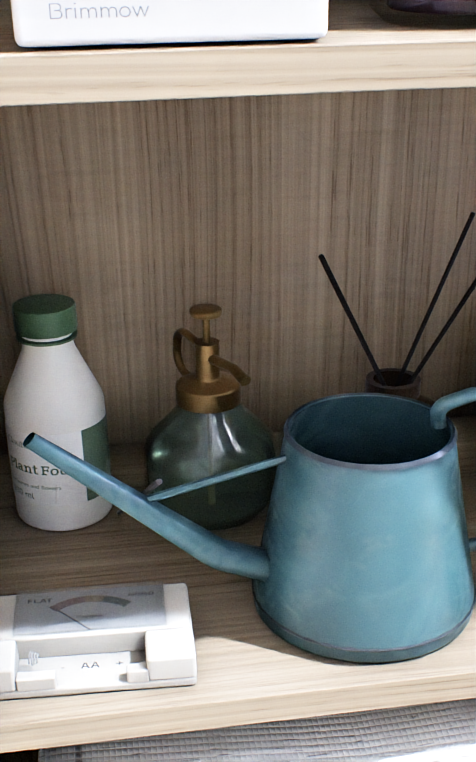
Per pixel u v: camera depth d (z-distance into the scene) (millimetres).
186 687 533
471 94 689
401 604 534
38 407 622
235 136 679
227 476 539
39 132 659
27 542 651
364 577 529
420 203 718
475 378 785
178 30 381
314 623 545
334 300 740
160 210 693
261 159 688
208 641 565
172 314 727
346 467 513
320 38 401
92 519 663
